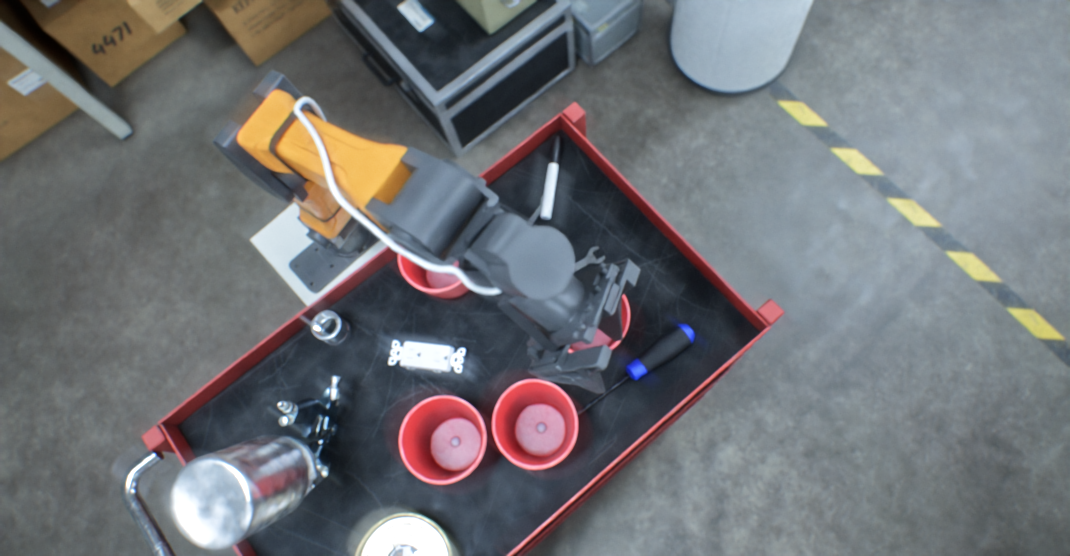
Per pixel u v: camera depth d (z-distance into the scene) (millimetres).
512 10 1762
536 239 534
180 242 1998
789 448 1704
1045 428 1674
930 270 1814
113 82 2171
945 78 1980
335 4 1933
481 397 975
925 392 1721
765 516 1661
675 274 1009
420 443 923
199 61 2189
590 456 940
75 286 1980
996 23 2024
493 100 1910
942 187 1881
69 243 2025
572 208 1053
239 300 1929
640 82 2049
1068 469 1641
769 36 1769
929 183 1887
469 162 2010
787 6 1670
